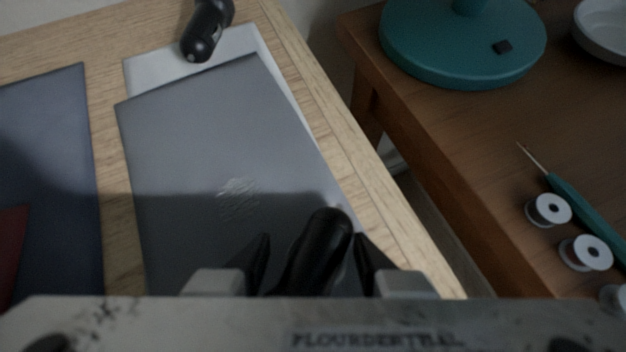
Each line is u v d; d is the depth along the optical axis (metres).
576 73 0.225
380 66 0.239
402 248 0.118
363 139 0.145
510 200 0.177
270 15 0.199
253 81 0.165
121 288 0.116
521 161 0.190
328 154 0.142
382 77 0.236
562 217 0.159
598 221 0.158
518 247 0.164
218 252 0.119
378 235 0.121
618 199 0.174
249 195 0.131
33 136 0.155
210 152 0.144
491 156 0.193
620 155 0.188
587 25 0.239
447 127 0.206
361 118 0.367
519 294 0.219
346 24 0.268
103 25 0.203
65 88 0.171
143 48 0.188
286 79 0.168
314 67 0.172
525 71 0.216
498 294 0.246
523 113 0.209
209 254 0.118
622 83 0.218
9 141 0.154
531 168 0.187
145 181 0.137
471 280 0.833
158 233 0.124
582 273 0.155
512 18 0.227
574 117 0.205
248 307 0.053
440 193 0.272
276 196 0.130
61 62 0.186
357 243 0.099
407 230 0.122
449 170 0.197
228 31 0.191
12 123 0.161
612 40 0.233
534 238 0.165
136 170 0.140
